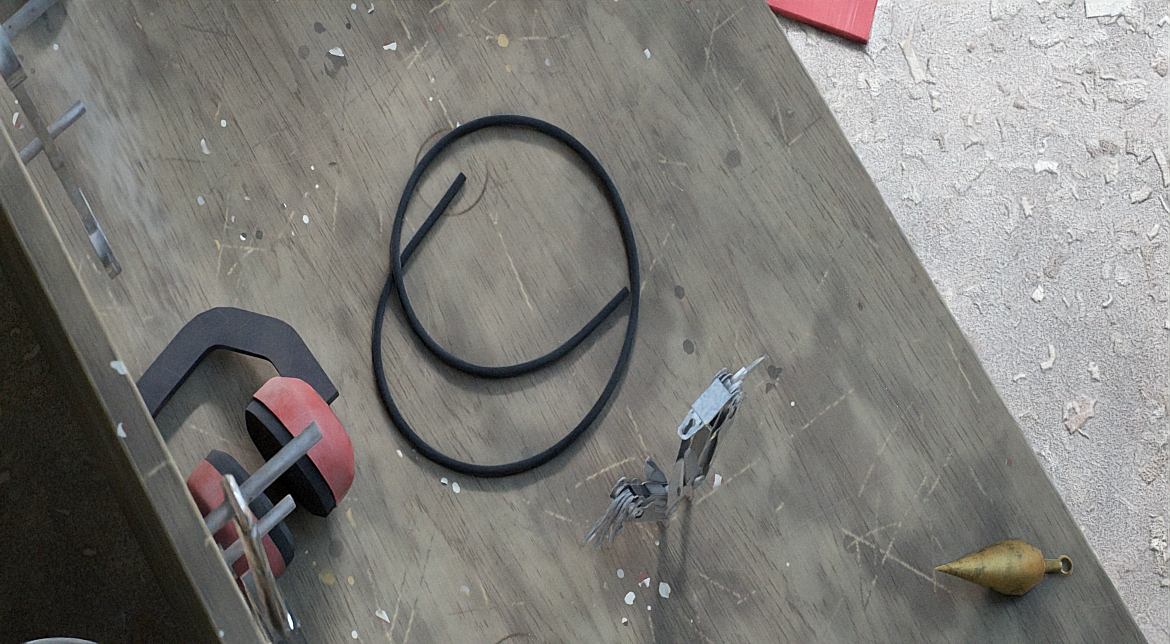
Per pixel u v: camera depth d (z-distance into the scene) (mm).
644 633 2315
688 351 2379
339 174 2428
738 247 2403
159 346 2389
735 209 2412
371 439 2363
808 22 3394
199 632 1642
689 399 2368
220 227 2417
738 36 2455
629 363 2377
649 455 2355
